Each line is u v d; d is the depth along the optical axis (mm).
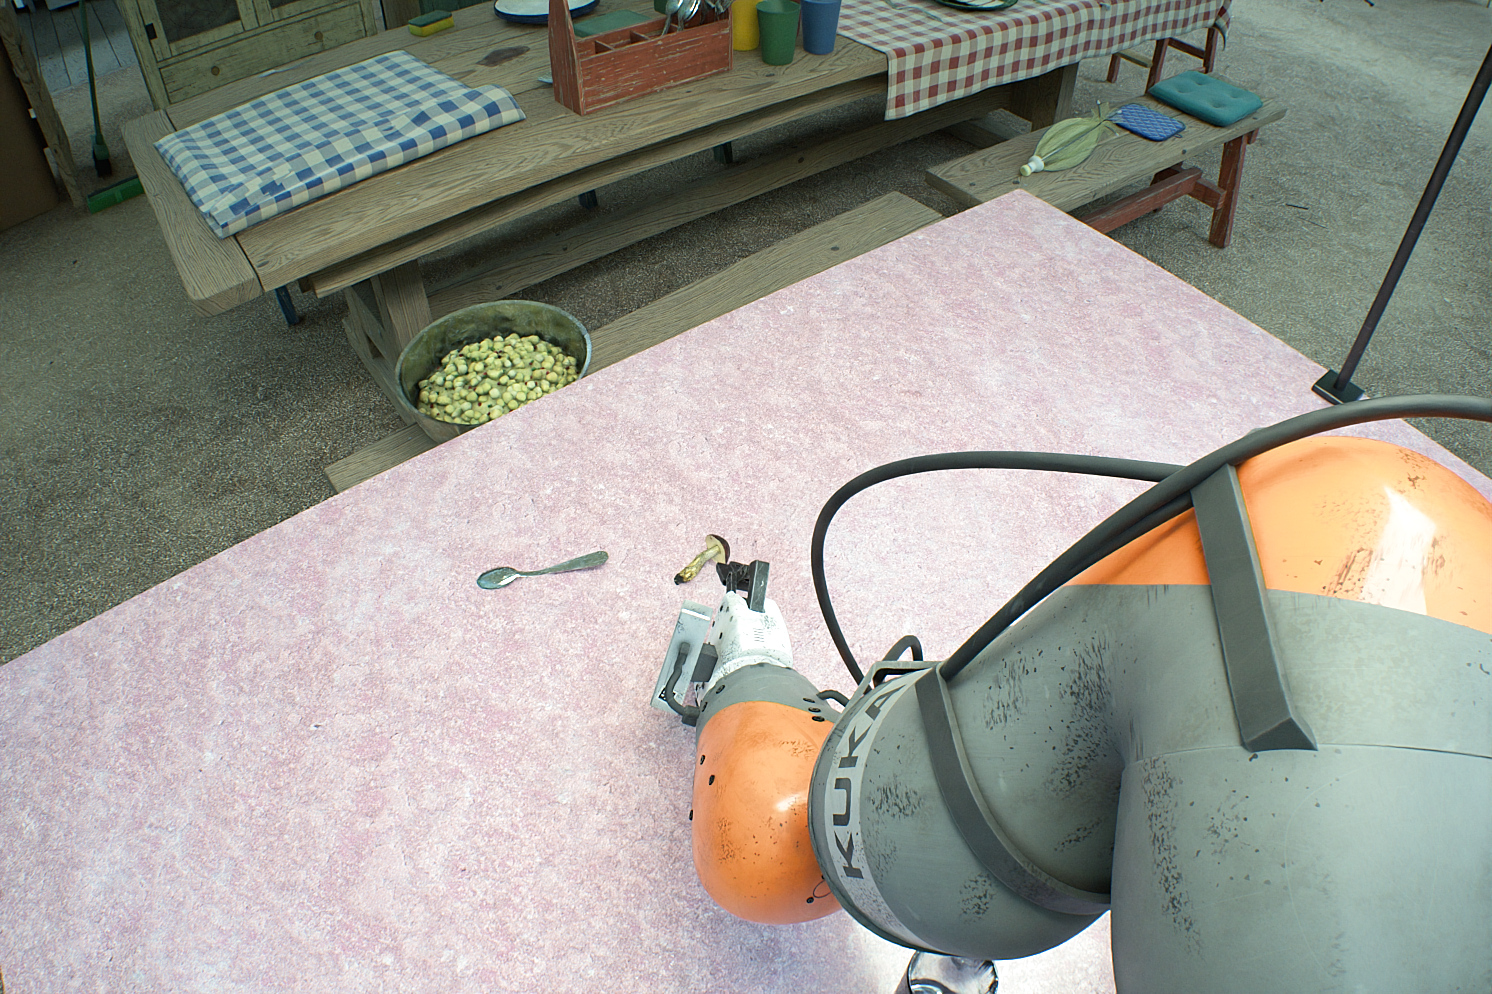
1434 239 2885
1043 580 314
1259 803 204
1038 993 680
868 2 2163
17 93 2854
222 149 1665
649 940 722
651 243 2763
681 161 3137
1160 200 2616
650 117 1681
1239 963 194
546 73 1811
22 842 752
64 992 659
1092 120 2373
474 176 1535
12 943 684
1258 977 189
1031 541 1016
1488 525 216
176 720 858
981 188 2082
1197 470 266
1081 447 1120
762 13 1776
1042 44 2176
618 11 2074
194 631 936
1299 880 189
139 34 2964
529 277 2245
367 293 2072
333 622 948
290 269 1377
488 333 1564
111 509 2028
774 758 542
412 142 1541
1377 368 2354
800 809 514
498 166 1558
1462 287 2668
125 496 2058
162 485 2079
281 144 1660
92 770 812
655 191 2989
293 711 871
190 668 902
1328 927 181
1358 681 200
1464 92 3985
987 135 3148
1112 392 1192
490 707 879
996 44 2075
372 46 2043
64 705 863
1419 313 2552
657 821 798
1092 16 2227
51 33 4958
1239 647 226
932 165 3113
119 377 2386
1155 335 1281
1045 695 320
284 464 2128
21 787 793
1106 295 1349
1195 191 2712
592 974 701
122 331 2544
